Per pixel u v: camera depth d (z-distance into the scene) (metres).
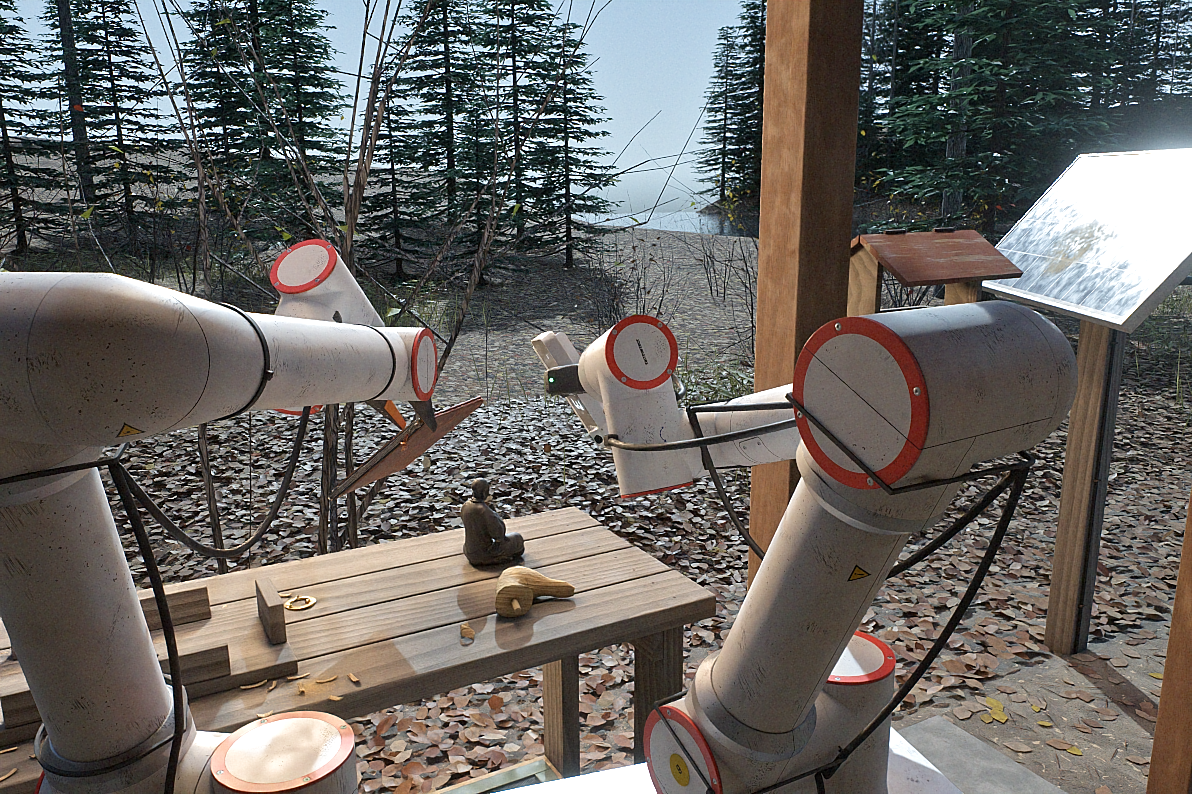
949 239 1.360
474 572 1.506
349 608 1.382
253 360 0.649
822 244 1.218
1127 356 8.346
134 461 4.774
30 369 0.569
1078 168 2.998
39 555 0.660
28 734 1.056
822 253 1.221
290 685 1.170
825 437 0.647
